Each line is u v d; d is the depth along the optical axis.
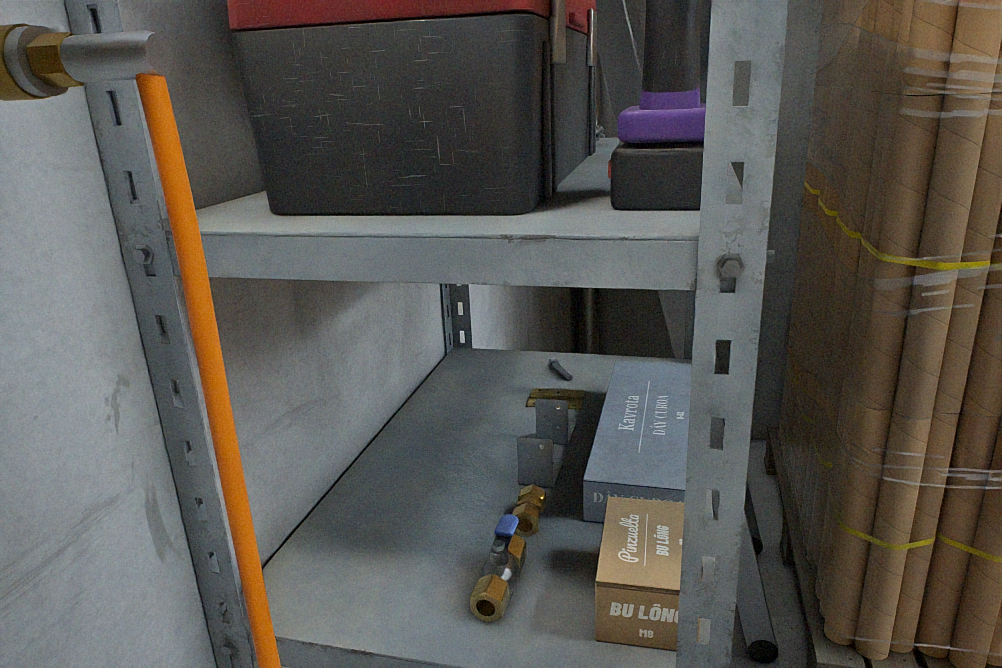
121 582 0.508
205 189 0.578
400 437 0.915
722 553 0.459
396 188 0.486
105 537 0.492
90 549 0.480
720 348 2.543
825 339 1.687
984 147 1.135
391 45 0.449
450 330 1.199
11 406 0.418
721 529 0.453
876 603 1.420
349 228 0.460
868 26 1.404
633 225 0.430
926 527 1.370
